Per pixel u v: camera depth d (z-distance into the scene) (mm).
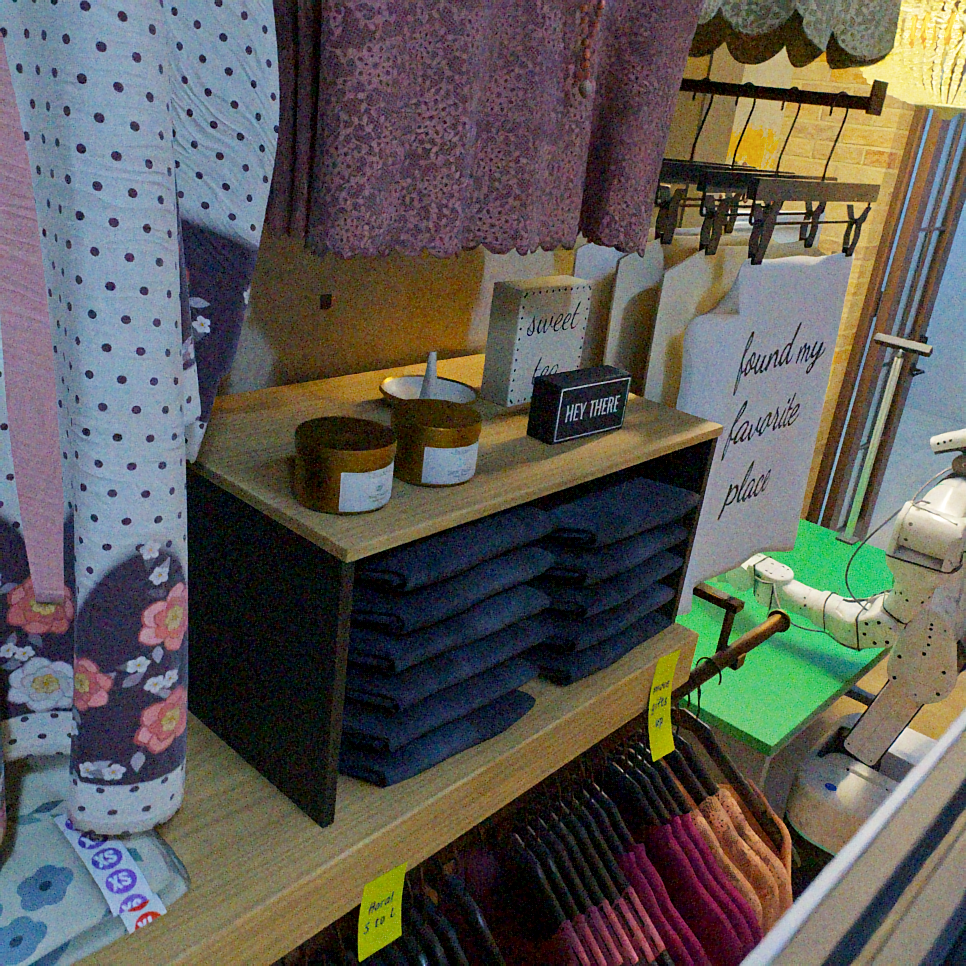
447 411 816
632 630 1069
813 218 1302
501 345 1010
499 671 888
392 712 792
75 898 643
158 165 486
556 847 1105
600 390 955
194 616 850
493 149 743
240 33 559
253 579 769
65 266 484
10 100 477
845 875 381
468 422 795
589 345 1216
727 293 1178
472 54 683
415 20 653
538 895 1069
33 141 482
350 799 814
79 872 662
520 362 1016
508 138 741
